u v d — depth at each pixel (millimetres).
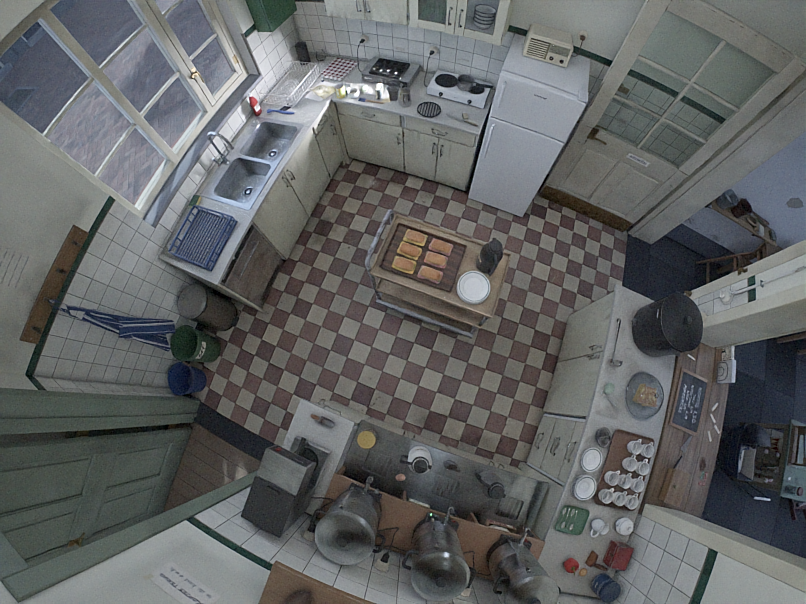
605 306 1949
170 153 1828
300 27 2206
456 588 1001
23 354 1107
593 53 1637
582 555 1391
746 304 1214
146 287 1917
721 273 2724
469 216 2960
